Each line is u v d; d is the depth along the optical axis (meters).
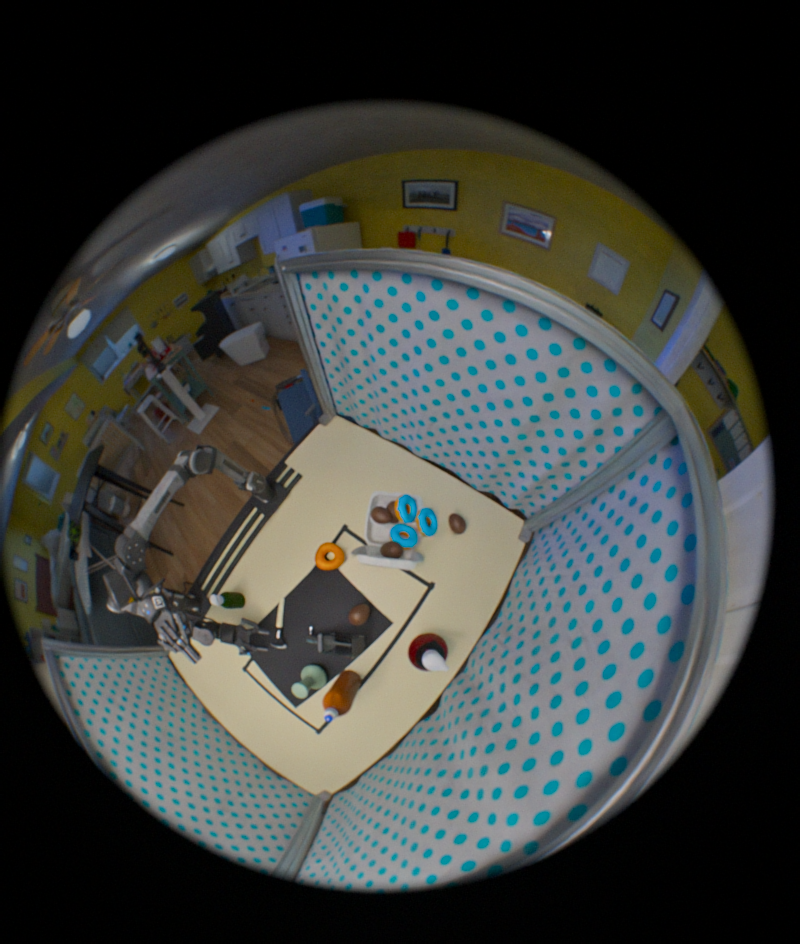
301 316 0.538
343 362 0.687
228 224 1.145
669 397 0.129
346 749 0.459
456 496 0.823
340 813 0.211
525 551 1.402
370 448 0.923
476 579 0.701
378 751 0.455
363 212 0.987
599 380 0.261
